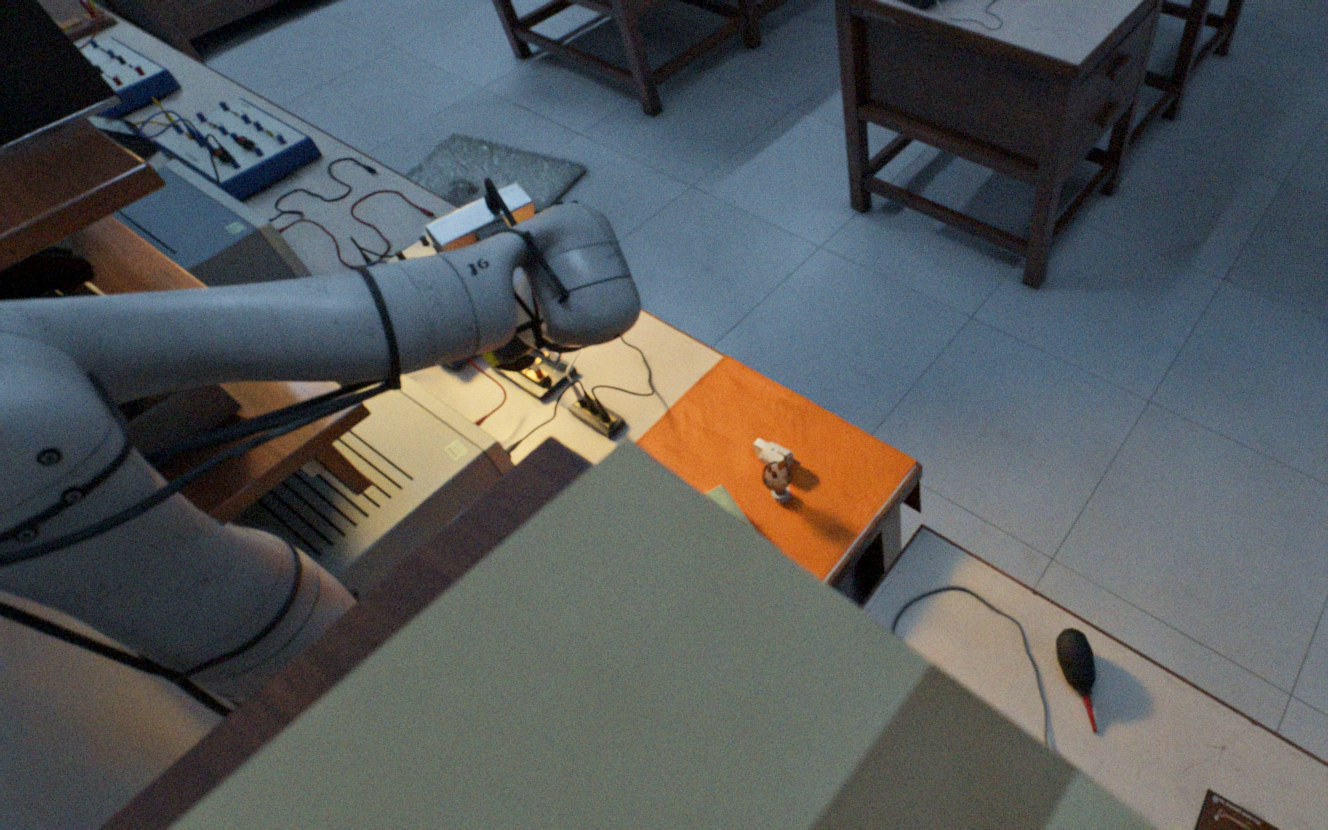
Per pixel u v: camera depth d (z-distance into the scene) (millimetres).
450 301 503
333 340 466
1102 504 2124
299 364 467
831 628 244
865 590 1468
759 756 222
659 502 272
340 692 234
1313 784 990
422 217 1571
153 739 583
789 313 2568
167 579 433
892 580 1164
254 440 445
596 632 244
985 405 2331
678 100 3325
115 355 424
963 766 219
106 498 388
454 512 1041
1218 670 1852
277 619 498
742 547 261
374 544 959
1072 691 1063
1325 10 3711
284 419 469
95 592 410
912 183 2967
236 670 497
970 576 1166
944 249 2744
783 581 253
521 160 3031
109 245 1005
